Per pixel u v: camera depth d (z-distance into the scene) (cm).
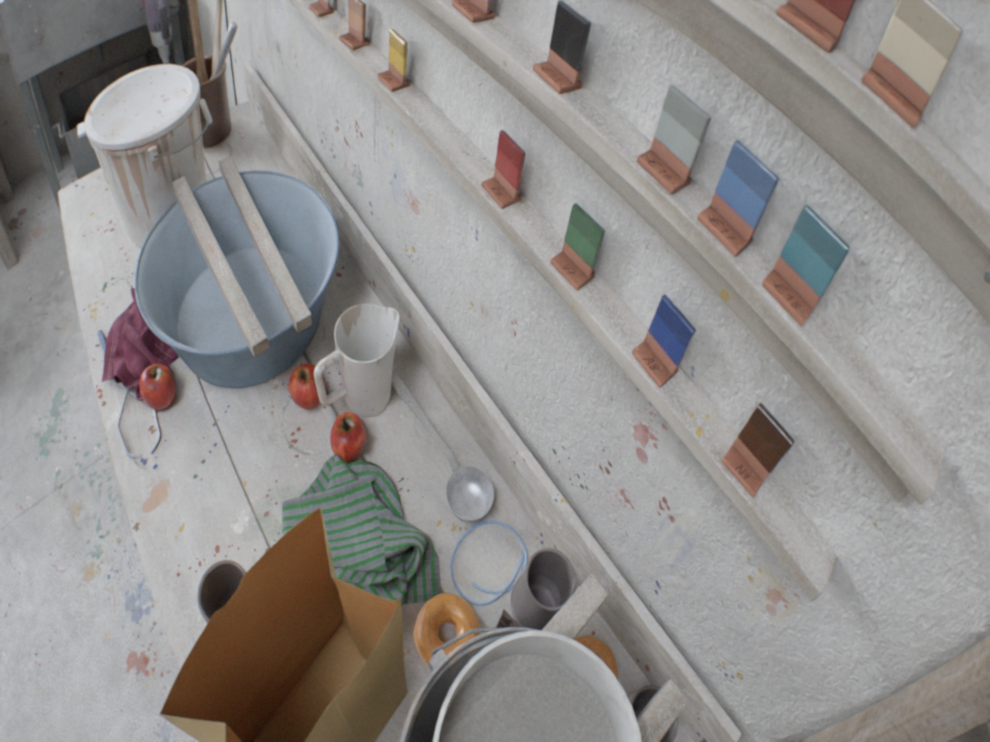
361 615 55.0
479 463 97.0
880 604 46.5
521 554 89.4
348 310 91.3
